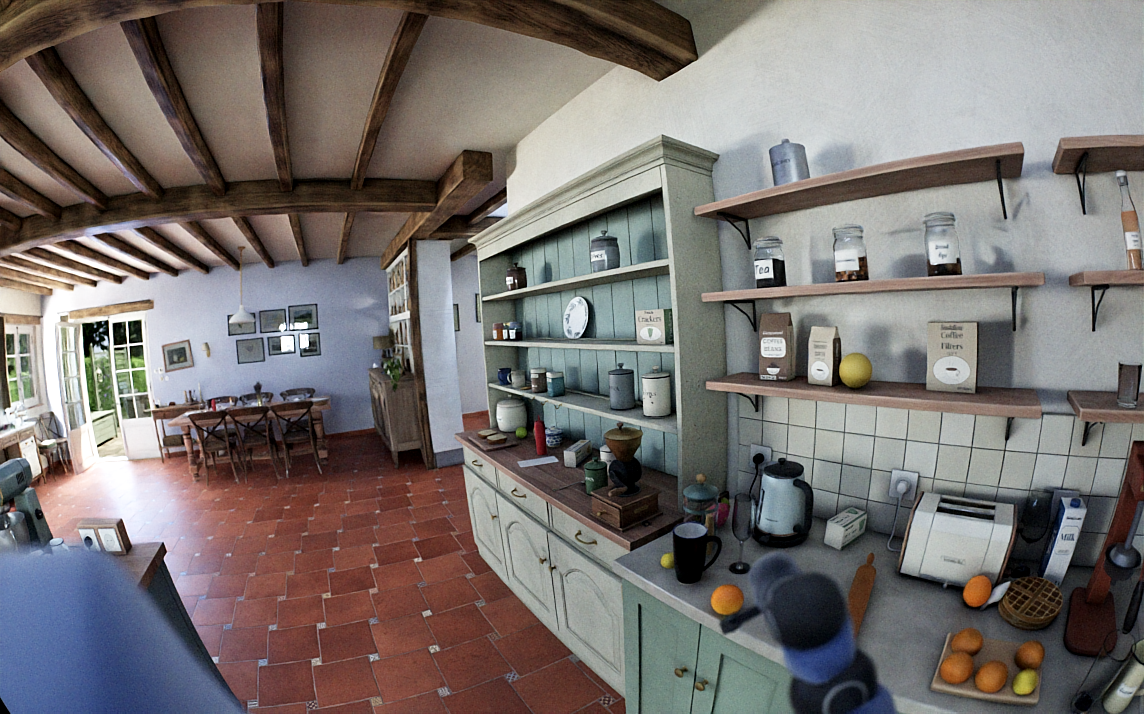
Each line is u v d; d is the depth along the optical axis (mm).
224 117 1429
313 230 3988
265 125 1669
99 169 1182
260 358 5011
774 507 1035
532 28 1146
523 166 2581
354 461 4615
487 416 7044
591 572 1399
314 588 1993
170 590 775
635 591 1032
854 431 1039
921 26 675
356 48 1304
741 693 725
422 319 4341
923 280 703
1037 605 373
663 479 1644
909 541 718
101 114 810
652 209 1646
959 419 773
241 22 870
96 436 3712
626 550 1254
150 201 1781
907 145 828
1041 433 569
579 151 2065
